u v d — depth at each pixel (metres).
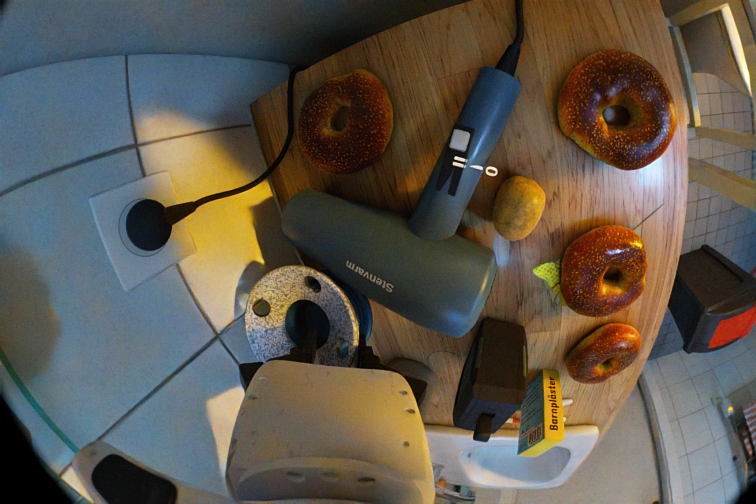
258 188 0.283
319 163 0.231
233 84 0.255
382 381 0.134
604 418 0.254
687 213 0.738
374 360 0.176
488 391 0.172
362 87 0.200
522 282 0.233
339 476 0.051
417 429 0.093
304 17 0.231
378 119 0.205
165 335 0.144
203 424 0.139
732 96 0.468
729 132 0.336
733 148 0.536
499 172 0.208
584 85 0.143
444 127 0.212
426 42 0.192
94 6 0.052
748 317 0.311
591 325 0.220
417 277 0.174
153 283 0.148
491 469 0.487
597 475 0.563
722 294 0.431
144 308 0.134
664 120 0.121
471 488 0.749
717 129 0.394
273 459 0.051
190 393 0.143
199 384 0.156
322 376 0.127
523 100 0.183
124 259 0.123
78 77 0.081
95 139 0.107
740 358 0.450
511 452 0.517
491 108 0.160
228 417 0.167
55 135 0.069
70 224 0.084
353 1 0.230
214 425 0.148
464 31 0.179
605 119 0.163
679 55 0.460
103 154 0.117
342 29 0.293
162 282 0.157
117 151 0.130
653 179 0.159
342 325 0.204
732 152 0.544
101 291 0.101
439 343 0.296
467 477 0.439
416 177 0.235
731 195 0.206
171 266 0.169
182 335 0.160
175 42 0.159
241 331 0.222
